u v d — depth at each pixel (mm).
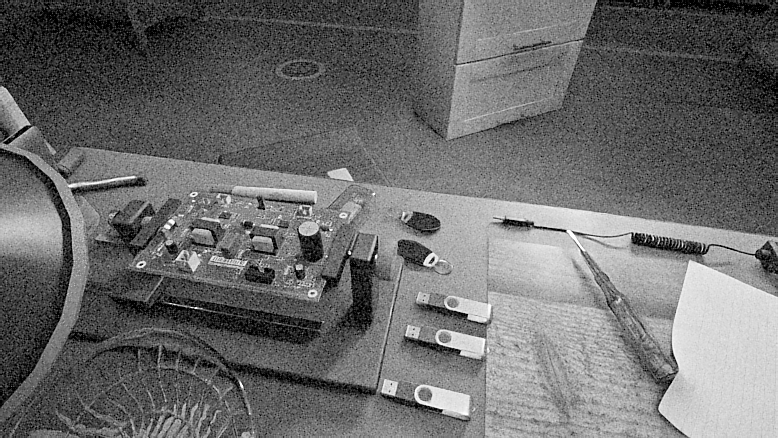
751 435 327
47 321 176
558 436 326
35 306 172
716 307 417
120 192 536
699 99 2393
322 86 2431
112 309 385
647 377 362
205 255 333
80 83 2419
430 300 409
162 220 355
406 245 464
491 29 1726
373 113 2208
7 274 166
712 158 1952
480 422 334
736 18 3509
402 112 2221
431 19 1817
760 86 2538
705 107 2323
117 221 342
